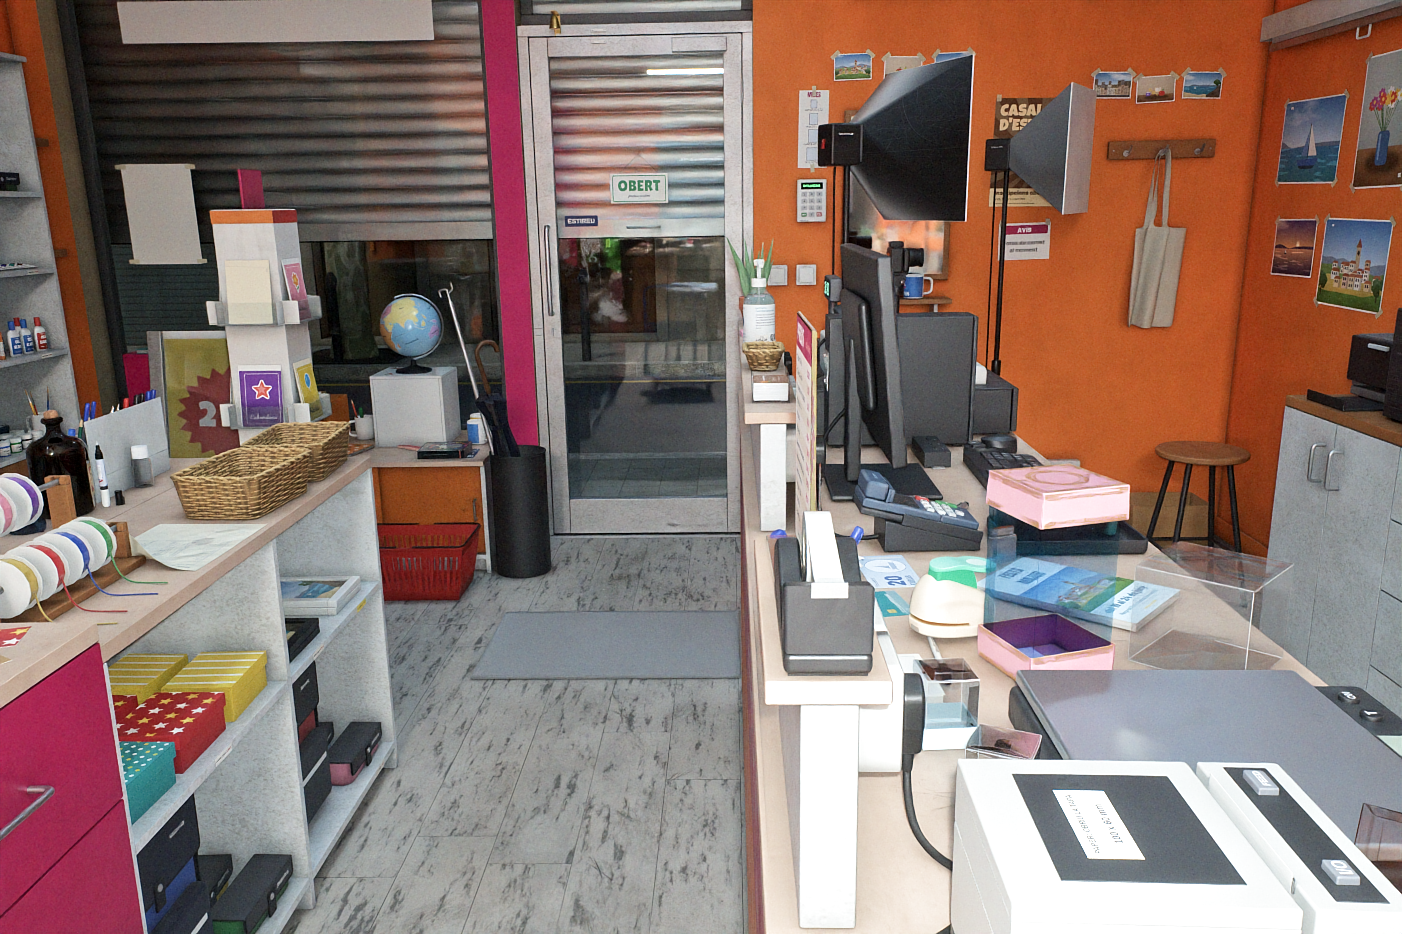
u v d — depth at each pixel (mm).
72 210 4608
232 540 2038
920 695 844
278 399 2891
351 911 2319
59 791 1430
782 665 750
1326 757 874
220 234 2808
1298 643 2985
